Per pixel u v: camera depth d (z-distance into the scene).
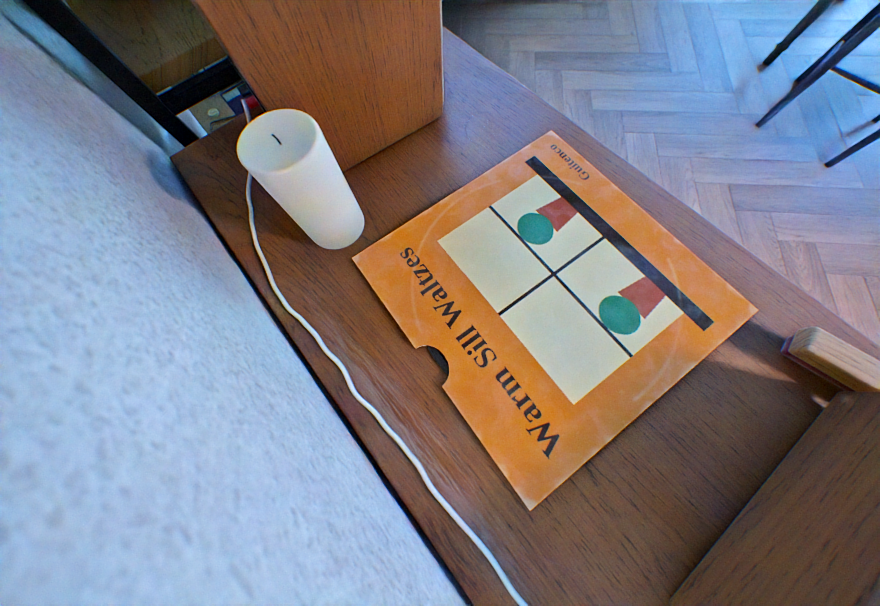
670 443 0.269
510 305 0.310
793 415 0.272
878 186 1.231
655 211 0.344
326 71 0.271
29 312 0.112
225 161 0.395
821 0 1.231
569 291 0.312
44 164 0.180
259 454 0.163
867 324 1.062
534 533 0.253
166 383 0.143
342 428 0.284
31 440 0.087
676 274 0.312
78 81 0.334
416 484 0.268
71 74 0.330
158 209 0.276
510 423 0.275
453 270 0.325
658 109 1.409
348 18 0.249
